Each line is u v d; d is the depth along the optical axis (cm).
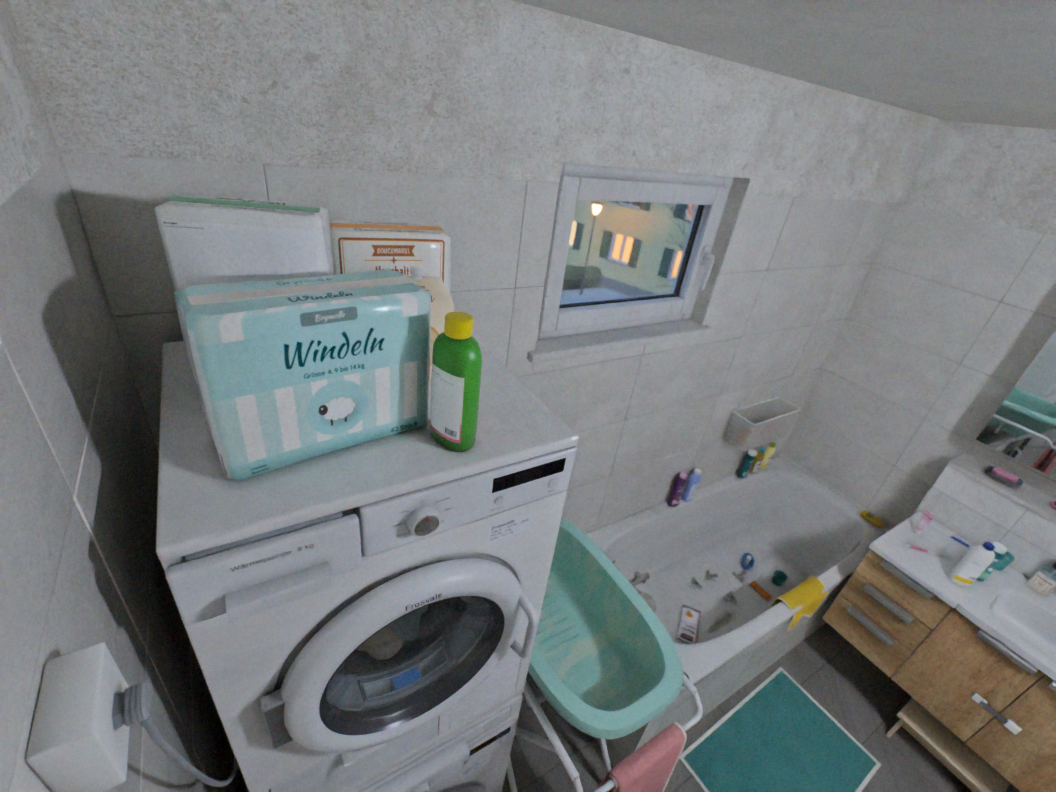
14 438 44.8
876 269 246.1
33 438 48.8
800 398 283.1
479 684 102.5
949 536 218.5
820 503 282.8
